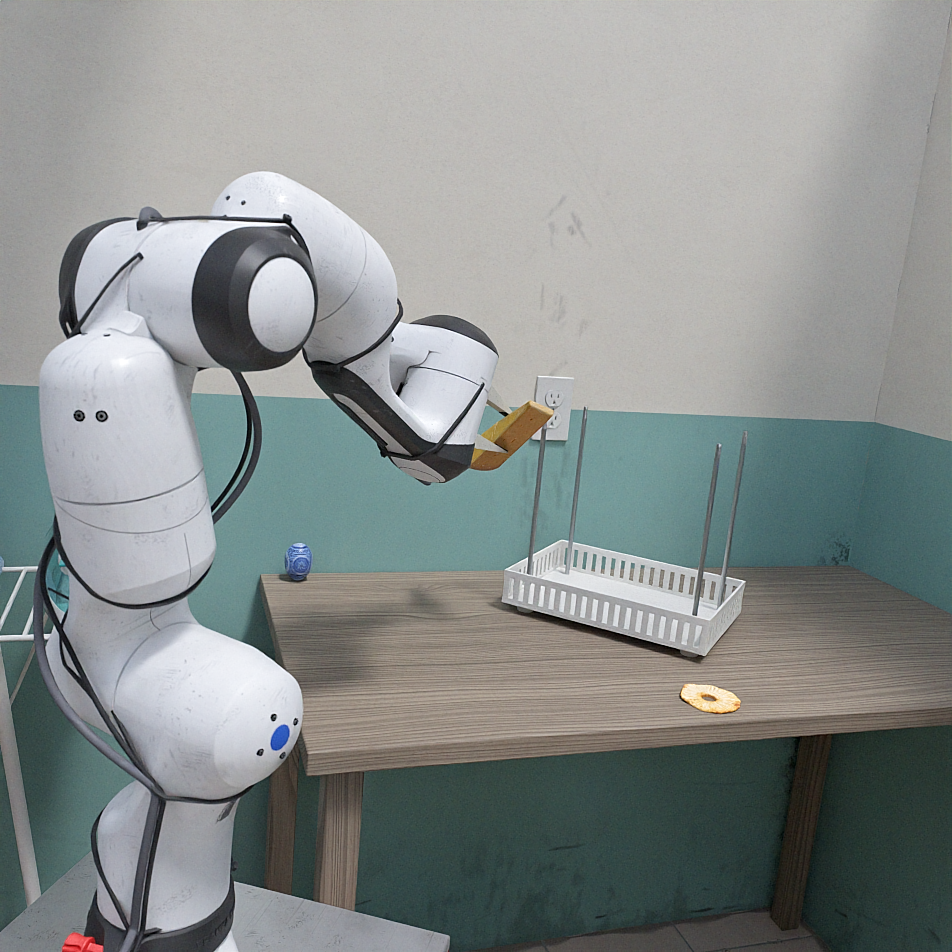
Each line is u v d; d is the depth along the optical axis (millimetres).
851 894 1933
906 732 1796
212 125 1400
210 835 780
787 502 1870
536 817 1861
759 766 2004
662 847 1975
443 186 1523
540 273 1606
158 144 1384
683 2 1573
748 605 1636
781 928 2029
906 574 1801
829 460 1877
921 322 1777
